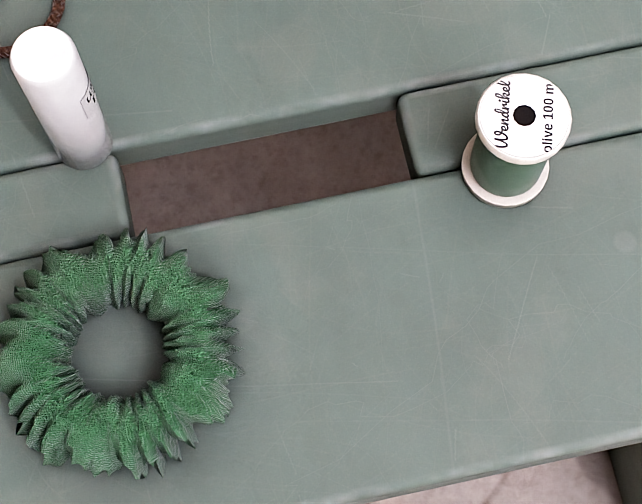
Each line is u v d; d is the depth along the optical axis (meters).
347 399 0.422
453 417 0.421
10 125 0.451
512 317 0.431
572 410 0.421
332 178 0.679
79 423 0.395
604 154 0.448
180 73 0.457
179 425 0.399
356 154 0.683
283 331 0.429
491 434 0.419
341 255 0.437
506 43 0.460
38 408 0.399
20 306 0.408
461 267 0.436
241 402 0.422
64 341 0.408
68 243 0.439
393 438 0.419
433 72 0.457
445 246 0.438
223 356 0.411
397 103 0.465
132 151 0.454
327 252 0.437
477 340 0.428
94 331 0.429
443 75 0.457
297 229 0.440
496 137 0.399
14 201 0.443
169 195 0.676
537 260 0.436
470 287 0.434
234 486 0.414
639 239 0.438
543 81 0.405
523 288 0.433
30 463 0.416
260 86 0.455
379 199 0.443
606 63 0.458
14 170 0.449
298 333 0.429
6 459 0.417
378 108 0.466
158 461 0.399
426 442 0.418
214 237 0.439
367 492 0.414
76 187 0.444
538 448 0.418
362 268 0.436
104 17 0.463
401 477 0.415
